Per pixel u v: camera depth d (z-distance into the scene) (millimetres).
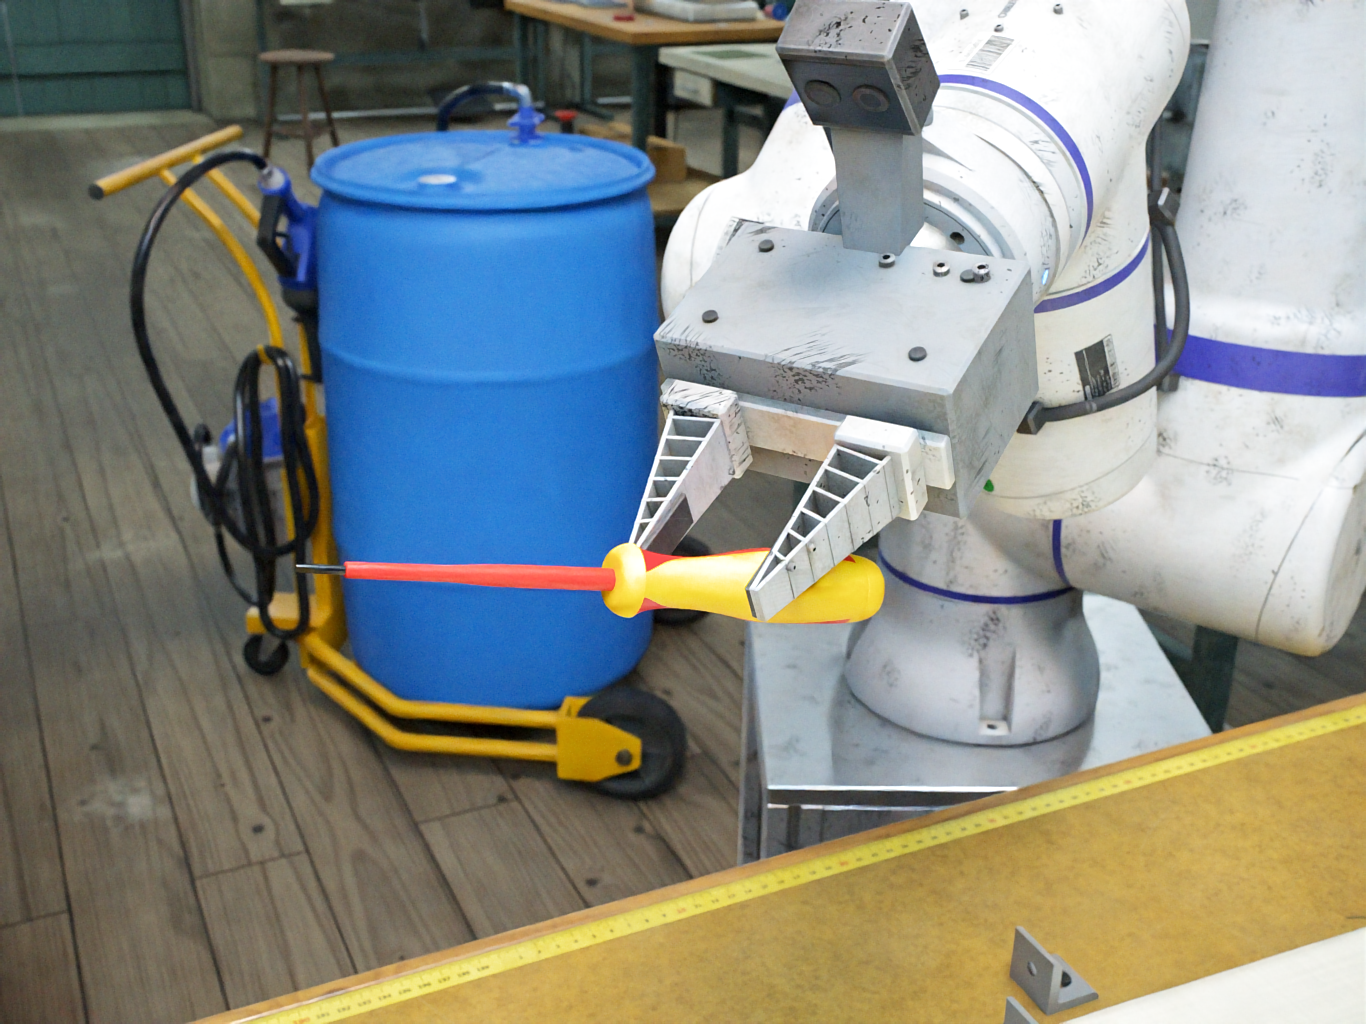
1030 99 580
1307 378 939
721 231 781
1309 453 954
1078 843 871
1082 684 1148
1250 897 829
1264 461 956
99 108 8079
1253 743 972
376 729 2383
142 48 8038
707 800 2337
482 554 2243
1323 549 939
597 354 2196
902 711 1145
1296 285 936
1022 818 892
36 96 7933
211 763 2413
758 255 566
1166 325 965
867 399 511
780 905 816
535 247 2095
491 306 2105
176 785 2356
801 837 1095
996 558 1092
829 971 768
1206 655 1978
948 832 878
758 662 1243
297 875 2154
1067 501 735
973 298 521
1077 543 1036
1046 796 914
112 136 7501
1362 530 995
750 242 573
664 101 6404
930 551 1110
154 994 1930
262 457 2405
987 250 557
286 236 2292
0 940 2022
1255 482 961
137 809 2296
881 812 1089
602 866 2182
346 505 2328
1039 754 1122
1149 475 998
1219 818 896
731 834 2257
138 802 2313
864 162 534
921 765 1106
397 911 2084
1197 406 965
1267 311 942
